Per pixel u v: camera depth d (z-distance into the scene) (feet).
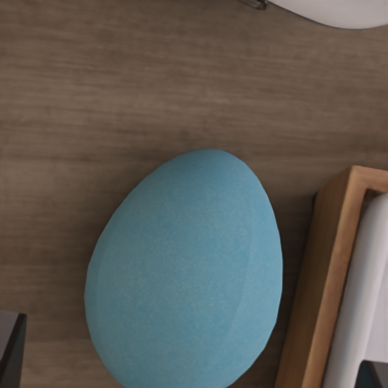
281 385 1.062
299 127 1.059
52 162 0.952
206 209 0.859
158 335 0.831
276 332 1.095
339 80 1.069
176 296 0.827
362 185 0.965
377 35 1.079
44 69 0.932
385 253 0.941
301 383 0.984
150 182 0.901
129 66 0.967
